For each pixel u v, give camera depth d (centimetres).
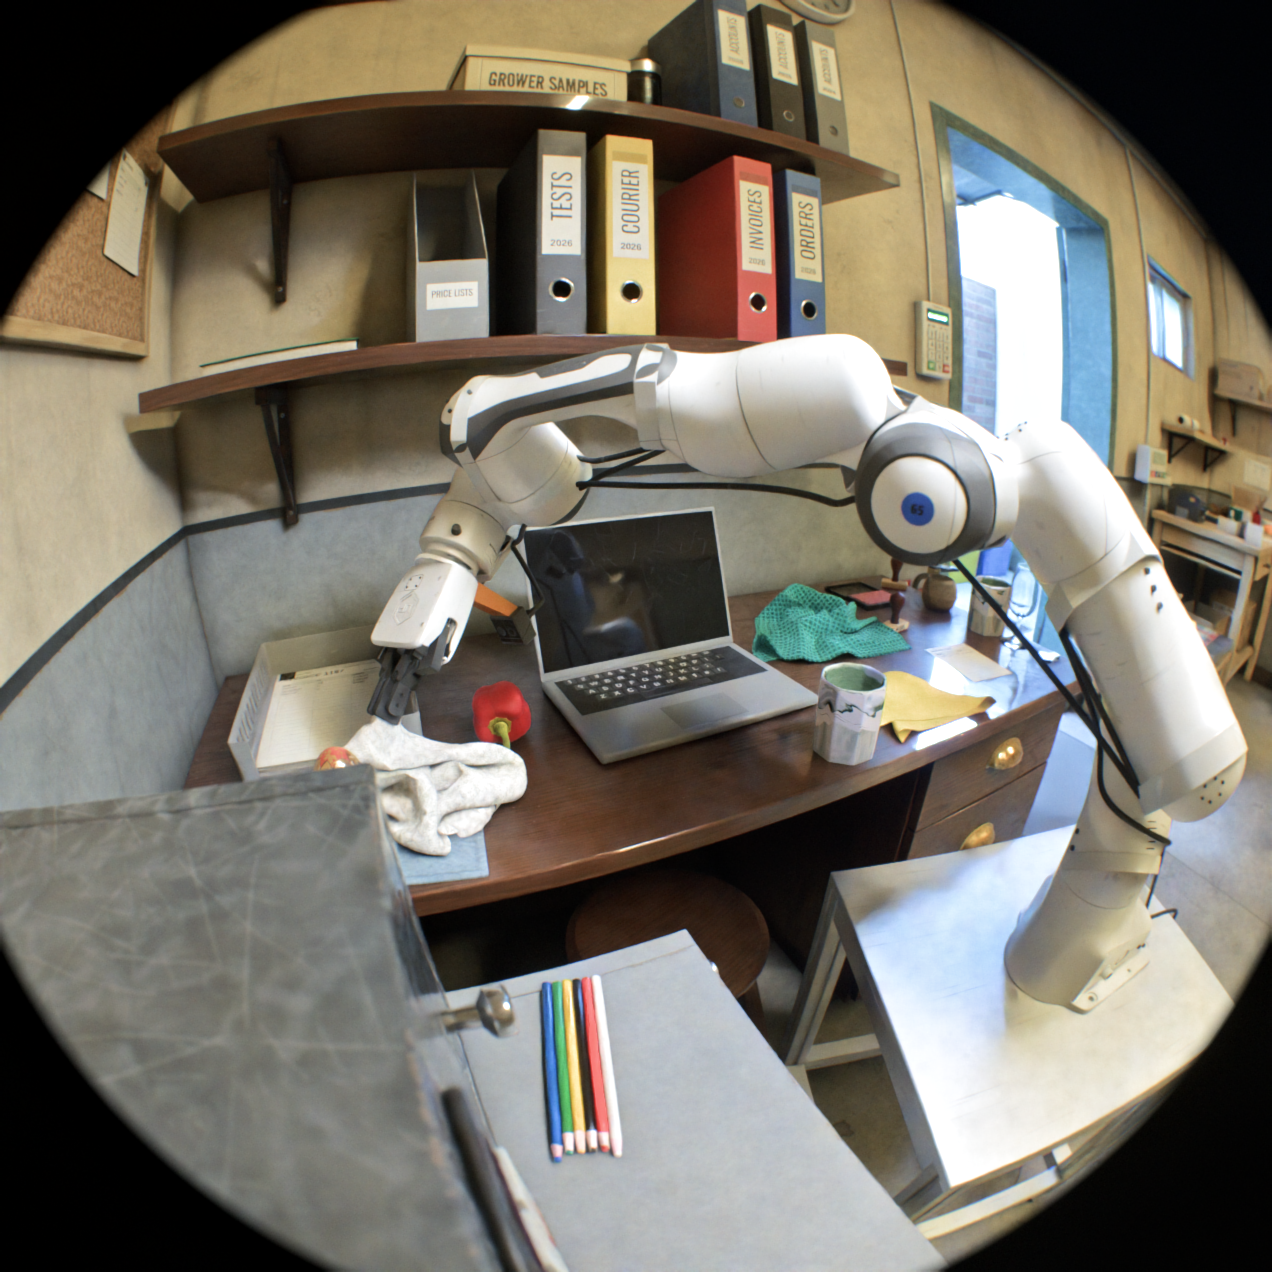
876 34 94.6
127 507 61.5
